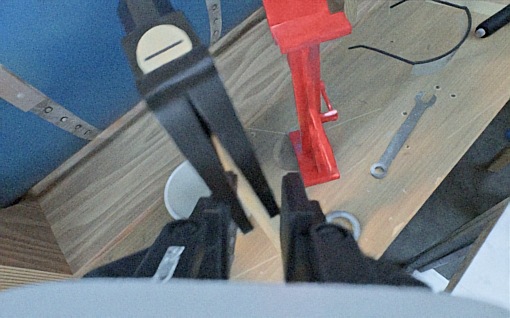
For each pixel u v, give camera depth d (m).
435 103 0.433
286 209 0.099
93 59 0.311
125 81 0.369
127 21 0.115
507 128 1.266
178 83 0.083
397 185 0.384
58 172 0.485
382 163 0.398
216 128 0.085
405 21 0.527
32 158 0.348
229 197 0.092
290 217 0.088
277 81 0.491
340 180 0.403
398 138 0.411
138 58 0.094
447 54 0.425
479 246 0.436
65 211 0.444
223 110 0.085
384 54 0.455
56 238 0.424
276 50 0.529
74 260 0.401
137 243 0.415
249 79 0.506
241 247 0.384
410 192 0.377
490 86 0.429
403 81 0.463
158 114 0.082
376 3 0.540
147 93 0.083
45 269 0.354
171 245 0.072
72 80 0.309
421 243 1.110
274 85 0.488
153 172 0.448
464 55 0.465
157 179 0.440
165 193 0.332
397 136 0.413
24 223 0.390
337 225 0.085
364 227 0.366
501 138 1.250
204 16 0.391
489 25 0.456
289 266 0.092
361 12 0.535
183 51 0.091
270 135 0.462
